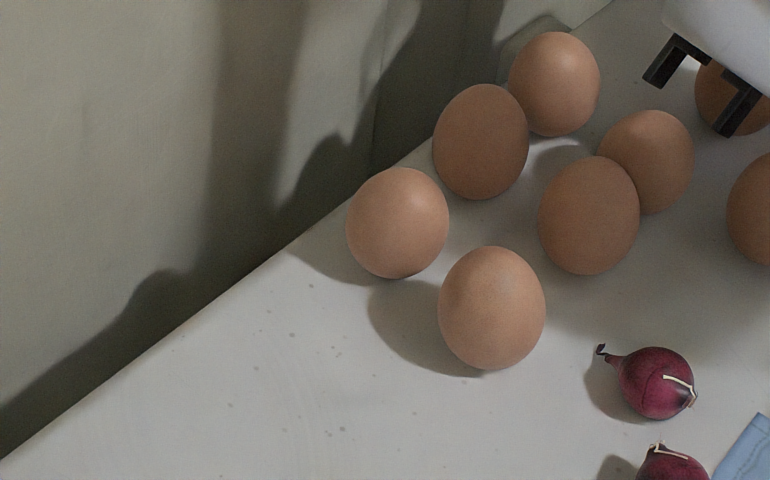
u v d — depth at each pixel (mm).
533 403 540
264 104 689
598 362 556
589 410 540
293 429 522
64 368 687
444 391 540
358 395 535
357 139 794
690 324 574
